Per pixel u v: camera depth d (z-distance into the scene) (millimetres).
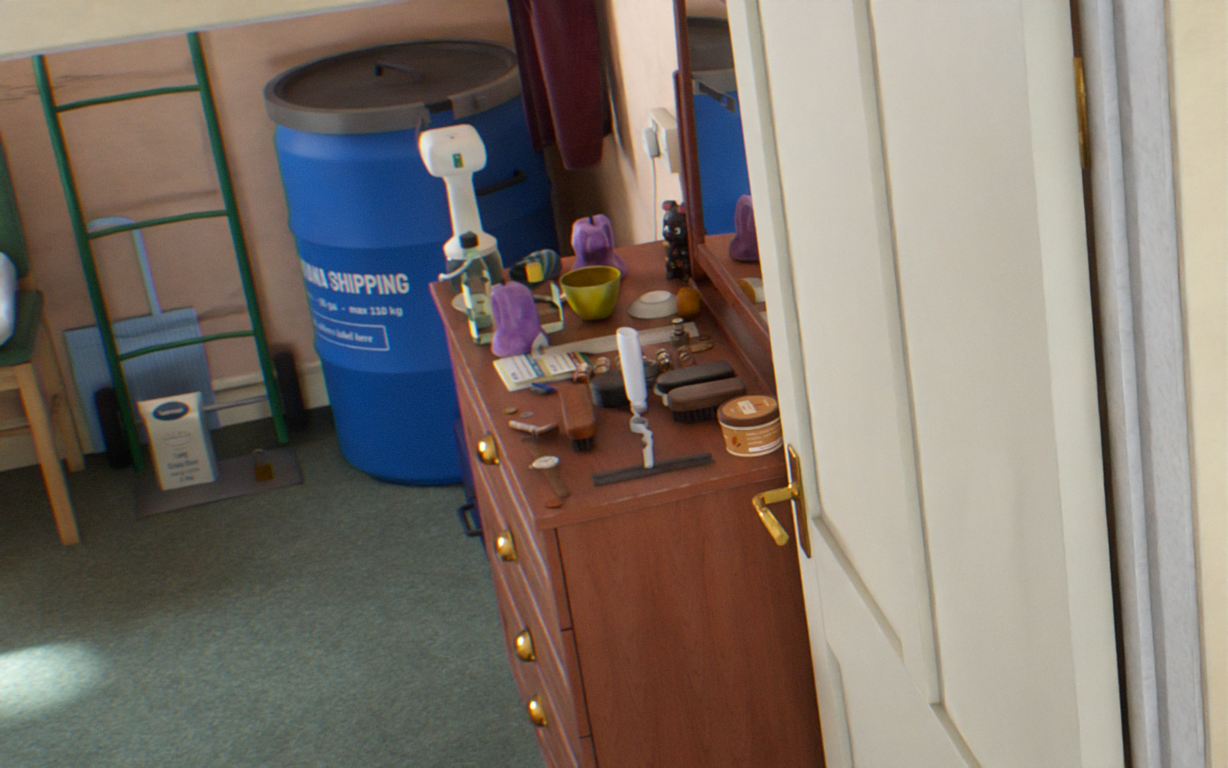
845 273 2648
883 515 2716
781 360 3028
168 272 5714
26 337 5202
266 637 4893
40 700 4706
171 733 4568
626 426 3687
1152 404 1873
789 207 2860
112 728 4596
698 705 3638
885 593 2792
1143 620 1978
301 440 5778
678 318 3973
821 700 3255
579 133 5035
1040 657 2154
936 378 2361
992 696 2409
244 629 4929
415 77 5338
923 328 2369
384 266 5267
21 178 5509
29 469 5703
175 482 5545
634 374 3688
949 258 2224
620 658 3557
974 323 2188
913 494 2533
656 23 4493
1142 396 1890
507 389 3841
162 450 5508
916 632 2615
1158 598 1955
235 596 5063
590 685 3553
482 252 4205
